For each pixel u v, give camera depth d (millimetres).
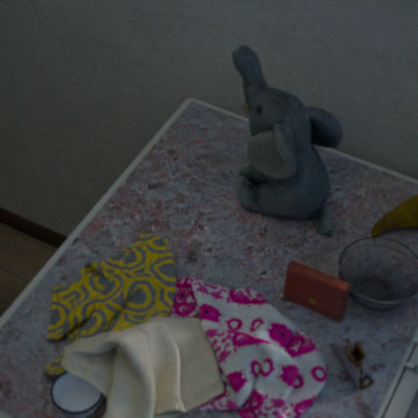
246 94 1596
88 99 2111
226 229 1644
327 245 1624
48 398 1394
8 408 1379
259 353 1404
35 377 1419
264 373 1385
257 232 1641
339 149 1841
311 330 1496
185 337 1448
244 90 1601
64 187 2385
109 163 2228
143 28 1883
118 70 2000
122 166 2212
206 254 1602
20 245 2580
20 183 2472
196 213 1668
